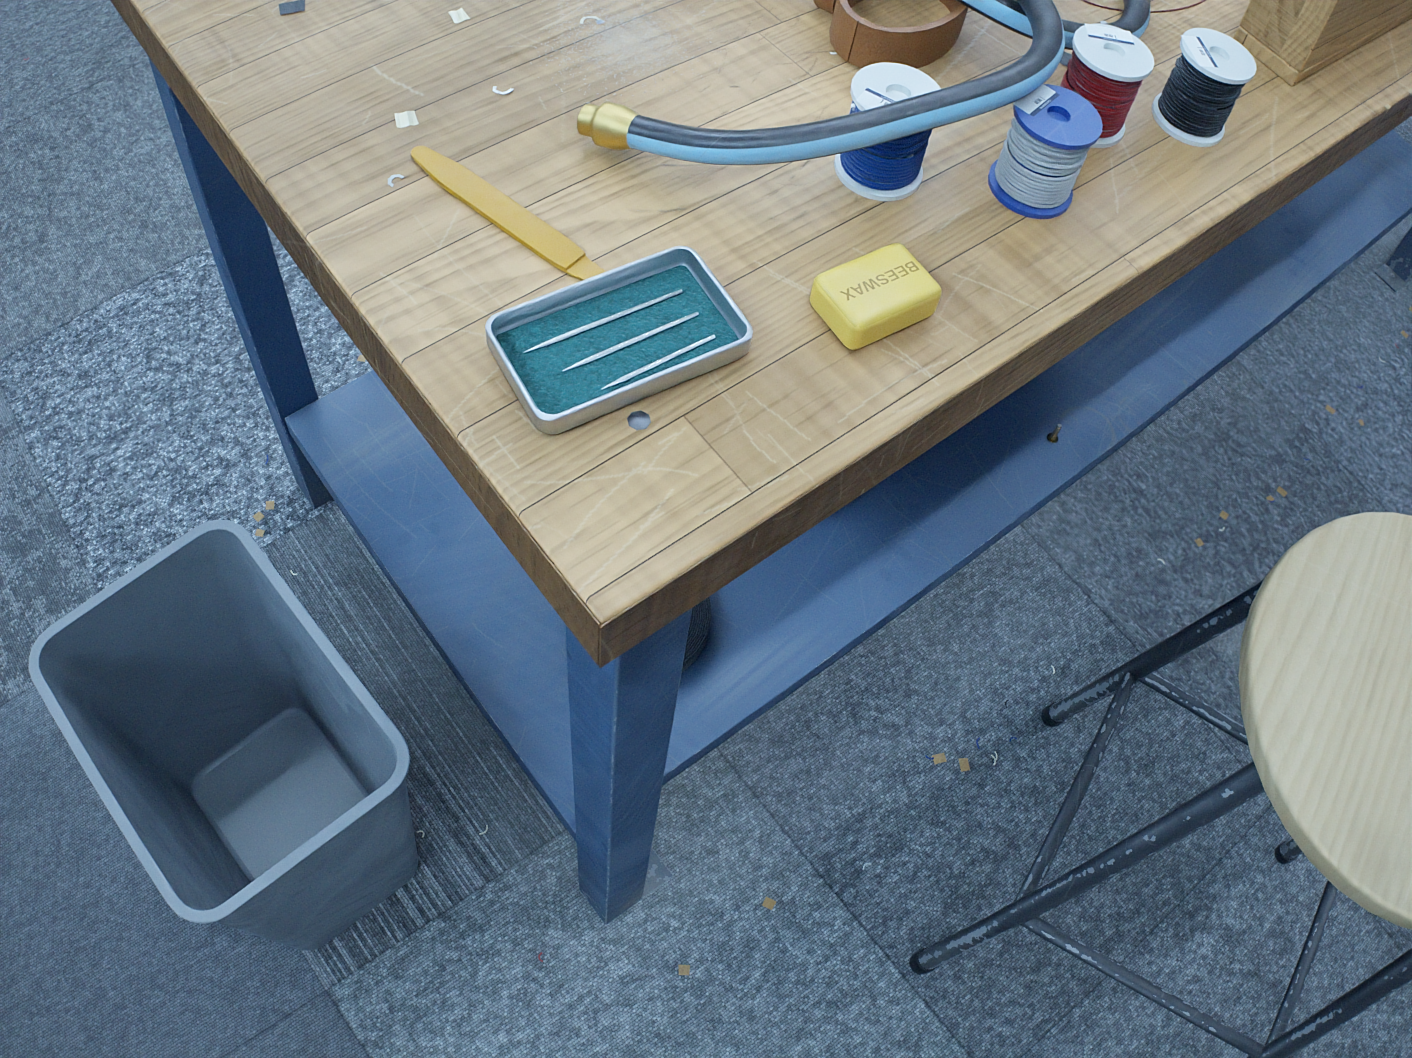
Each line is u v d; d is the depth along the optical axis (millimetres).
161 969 1156
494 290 514
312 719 1305
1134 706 1397
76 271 1615
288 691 1277
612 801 831
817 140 508
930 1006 1205
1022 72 518
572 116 575
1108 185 582
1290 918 1271
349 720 1073
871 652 1410
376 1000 1165
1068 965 1234
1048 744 1366
